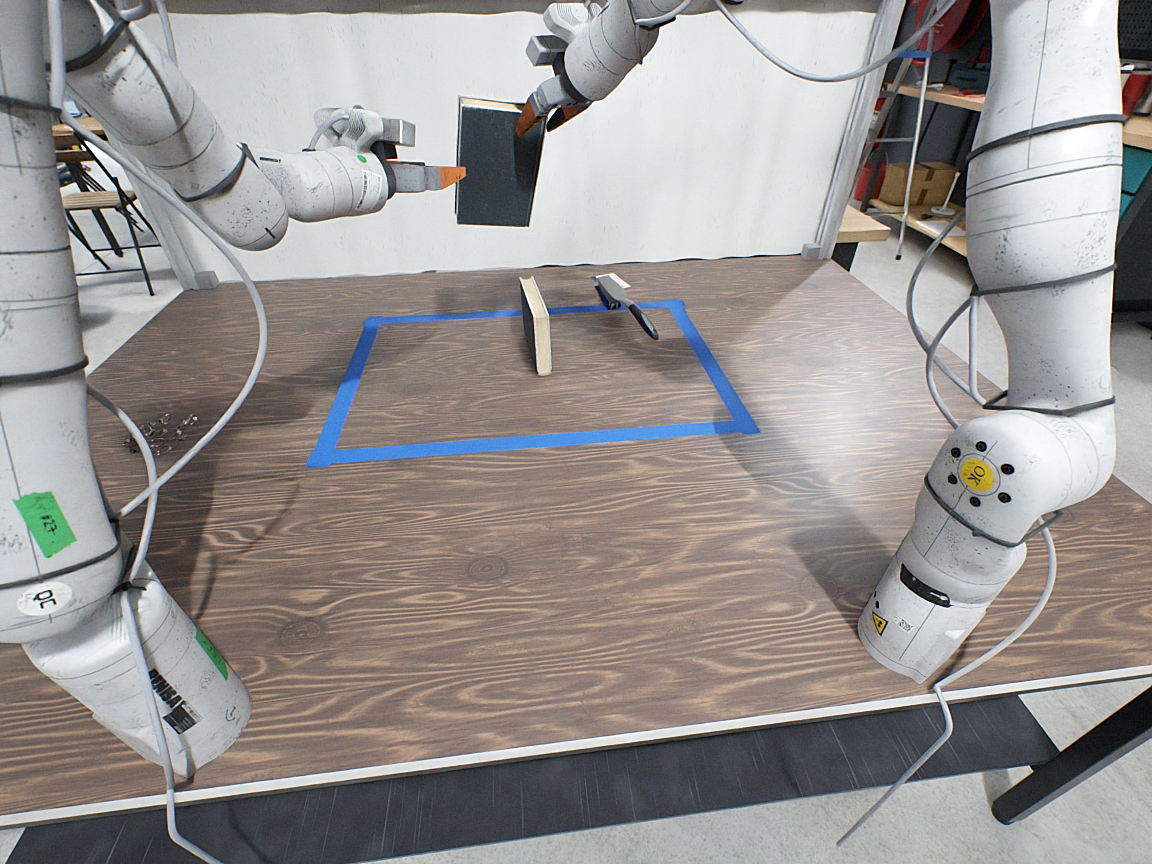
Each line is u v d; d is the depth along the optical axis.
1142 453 1.996
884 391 1.057
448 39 1.215
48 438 0.329
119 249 3.312
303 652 0.631
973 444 0.450
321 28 1.173
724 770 0.962
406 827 0.896
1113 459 0.431
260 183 0.490
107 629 0.429
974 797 1.130
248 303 1.376
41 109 0.278
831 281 1.479
